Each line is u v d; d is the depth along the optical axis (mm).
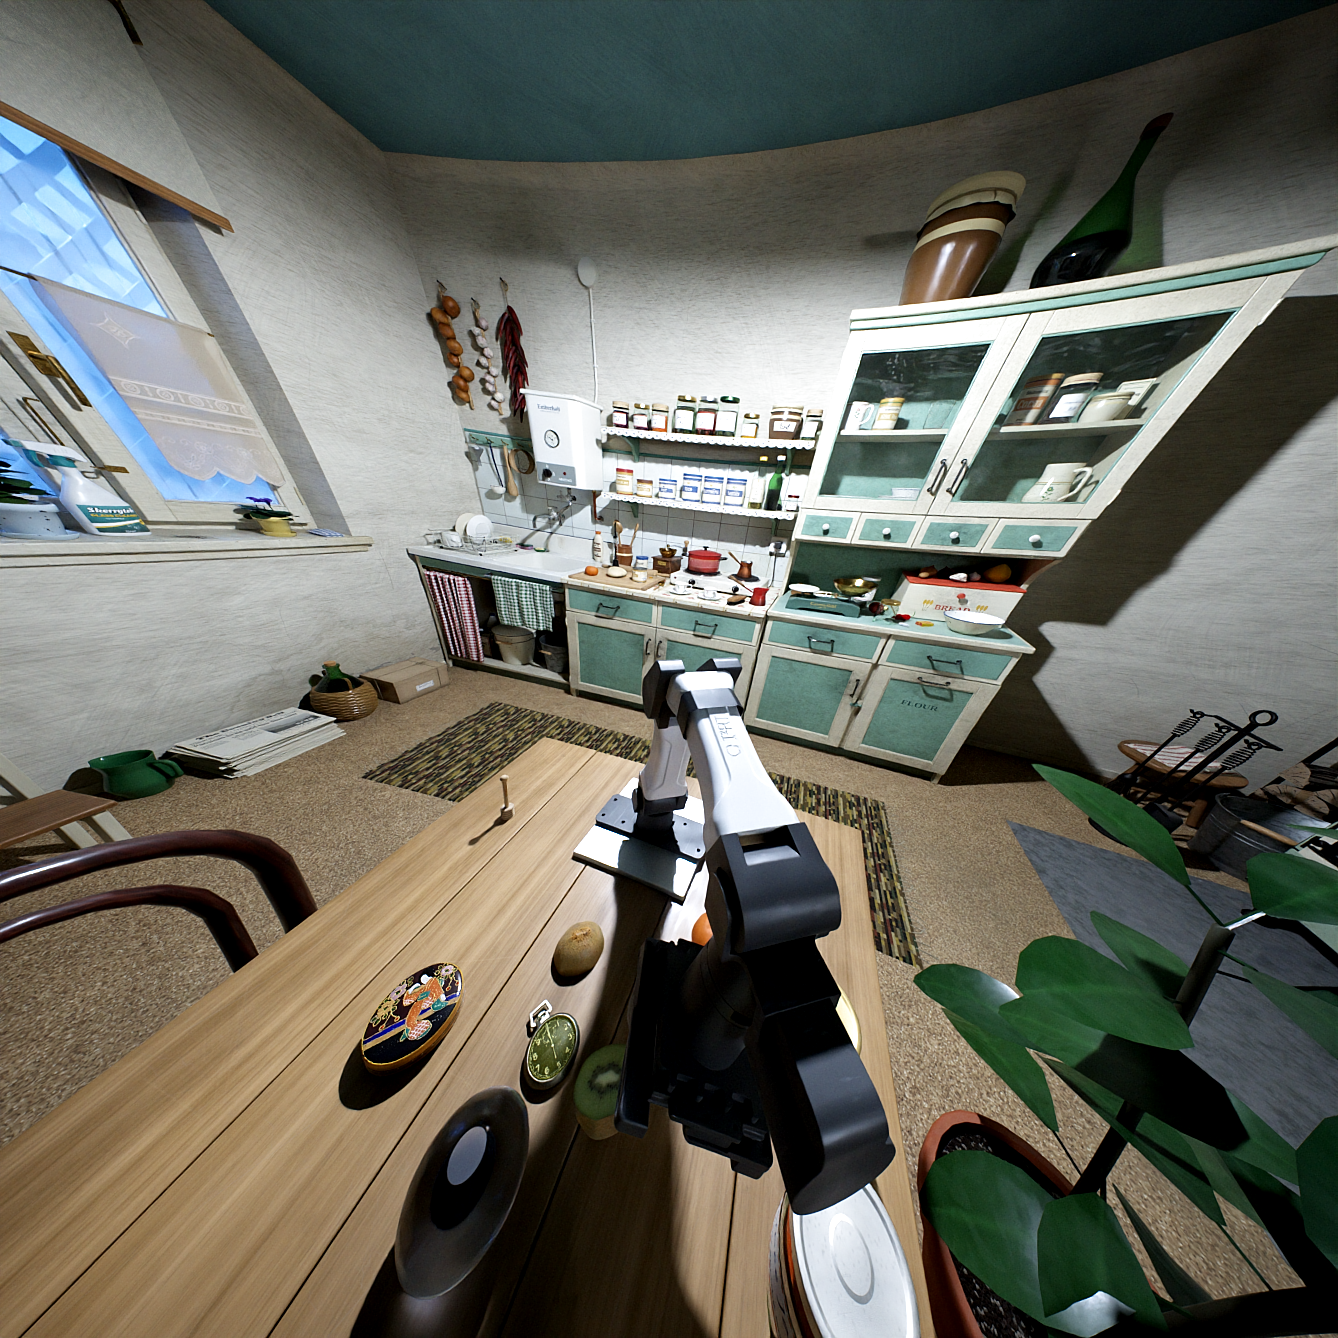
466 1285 391
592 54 1387
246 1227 412
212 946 1214
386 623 2247
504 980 531
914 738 1882
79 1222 422
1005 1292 608
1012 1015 591
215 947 1212
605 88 1467
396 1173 427
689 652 1976
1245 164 1406
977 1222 647
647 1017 348
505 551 2448
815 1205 248
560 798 779
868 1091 239
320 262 1820
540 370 2117
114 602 1540
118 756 1606
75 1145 452
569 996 520
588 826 725
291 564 1859
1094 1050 539
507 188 1881
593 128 1600
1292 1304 520
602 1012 510
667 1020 332
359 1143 439
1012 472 1735
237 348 1733
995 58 1325
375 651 2239
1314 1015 453
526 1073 463
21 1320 395
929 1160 805
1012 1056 809
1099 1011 496
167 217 1594
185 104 1564
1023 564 1802
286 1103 460
